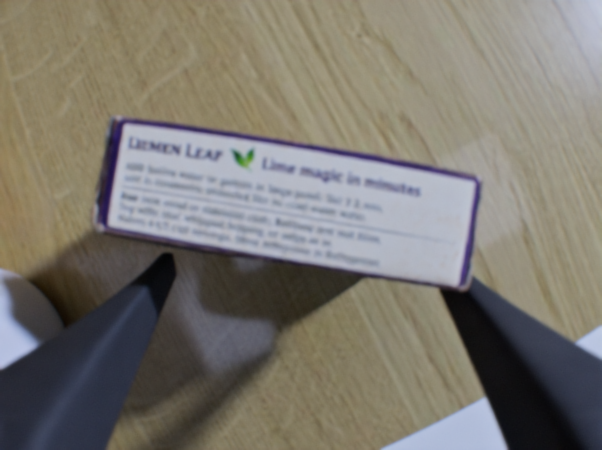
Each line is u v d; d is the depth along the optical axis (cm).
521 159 16.0
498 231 16.1
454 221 8.8
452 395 16.3
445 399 16.3
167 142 8.9
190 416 16.4
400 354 16.3
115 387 7.9
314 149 8.8
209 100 16.0
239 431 16.4
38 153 16.1
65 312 16.3
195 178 8.9
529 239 16.1
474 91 16.0
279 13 15.9
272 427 16.4
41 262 16.3
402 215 8.9
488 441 16.5
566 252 16.1
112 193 9.0
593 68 15.9
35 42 16.0
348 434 16.4
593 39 15.8
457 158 16.0
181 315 16.3
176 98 16.0
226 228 8.9
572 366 6.6
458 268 8.9
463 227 8.8
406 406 16.3
